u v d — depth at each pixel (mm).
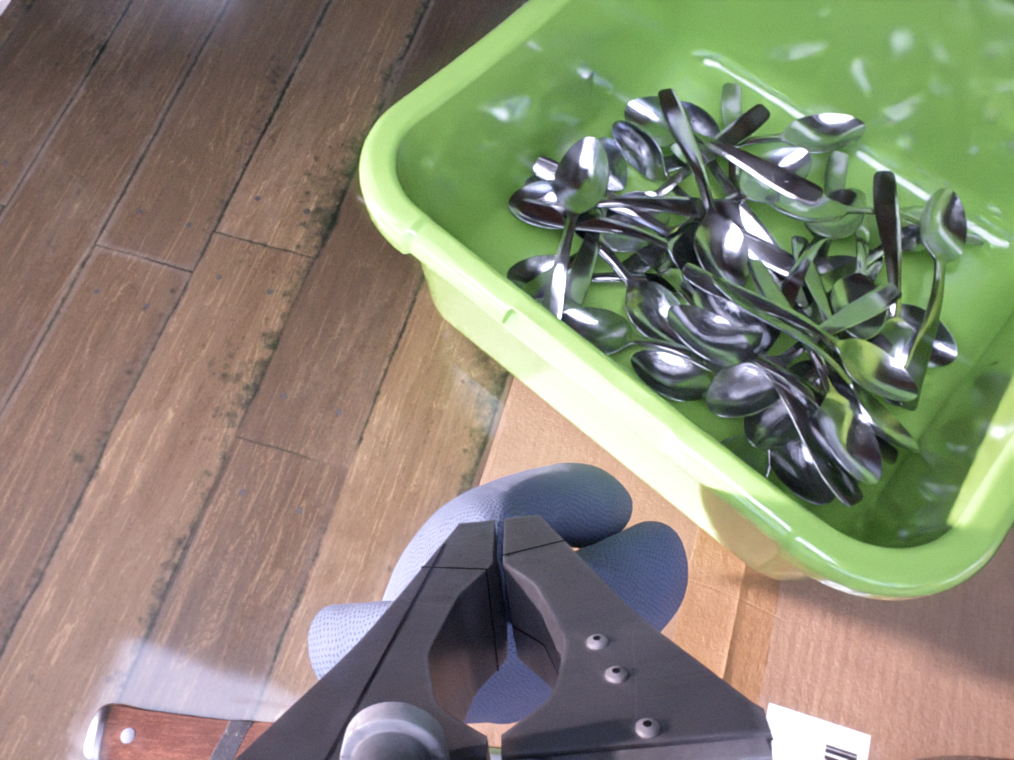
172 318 521
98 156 568
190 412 497
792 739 421
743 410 434
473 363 506
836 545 309
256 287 528
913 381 447
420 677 154
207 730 423
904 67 494
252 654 445
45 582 462
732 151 509
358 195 552
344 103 580
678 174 518
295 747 141
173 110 581
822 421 421
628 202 495
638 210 499
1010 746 418
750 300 445
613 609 165
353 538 467
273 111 579
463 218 487
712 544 458
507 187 505
